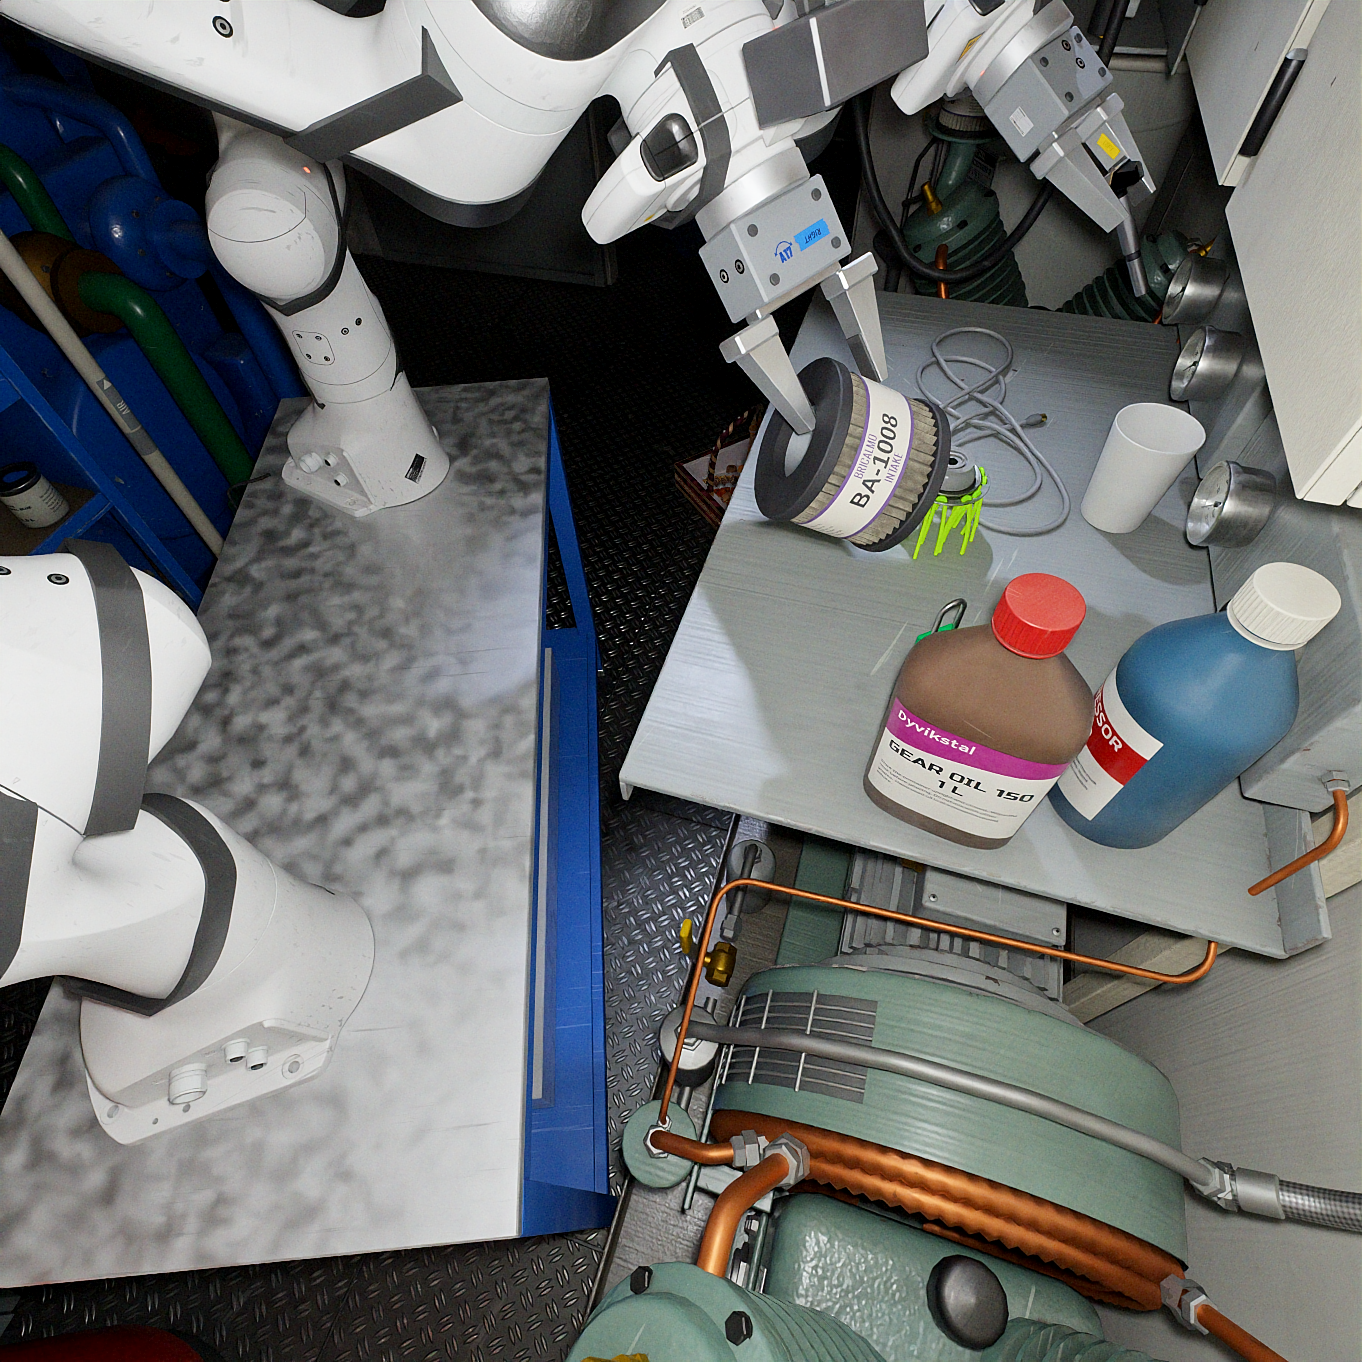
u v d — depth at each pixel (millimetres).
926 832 547
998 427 802
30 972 361
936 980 595
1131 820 496
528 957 626
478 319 2746
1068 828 545
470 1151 541
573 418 2368
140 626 368
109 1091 518
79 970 399
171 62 325
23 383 1286
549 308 2774
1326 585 376
